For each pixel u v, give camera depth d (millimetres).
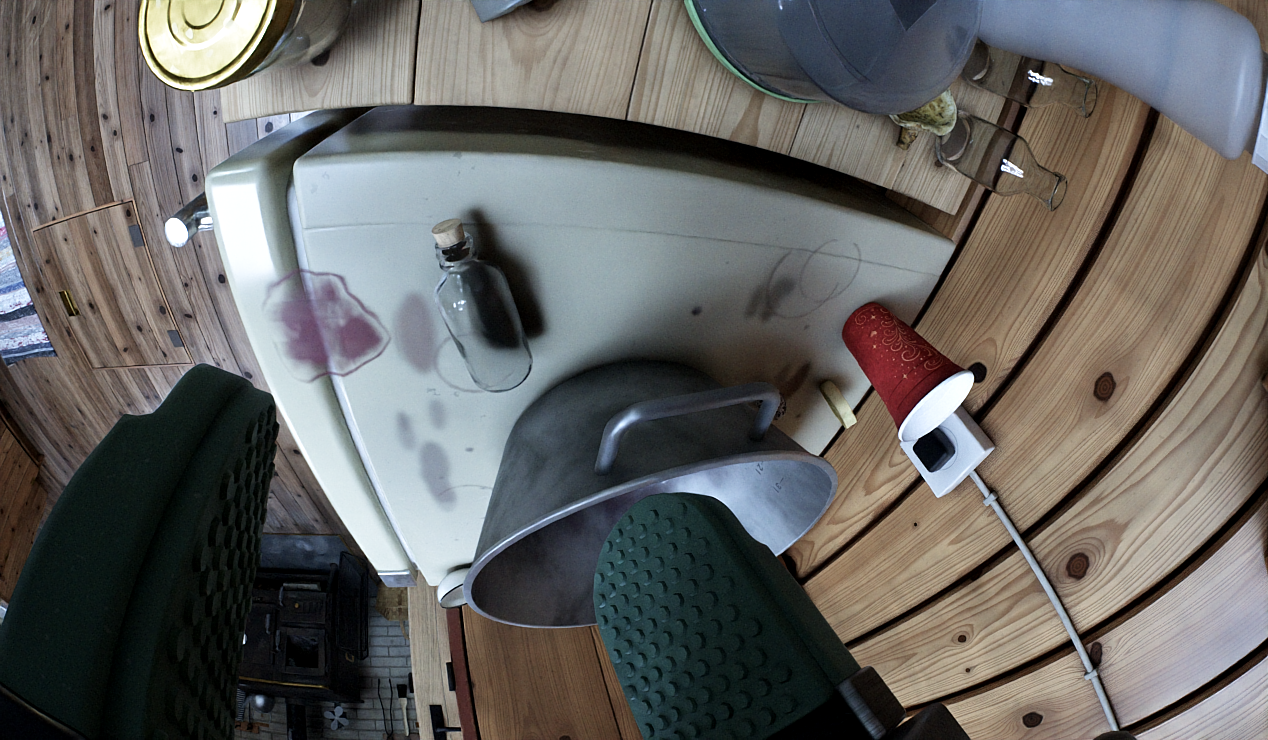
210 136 613
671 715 56
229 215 157
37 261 444
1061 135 232
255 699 1378
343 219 182
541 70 203
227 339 971
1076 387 256
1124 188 189
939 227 399
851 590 530
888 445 490
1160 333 169
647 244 247
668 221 239
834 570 569
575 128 272
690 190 229
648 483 186
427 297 229
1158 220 156
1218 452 106
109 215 560
